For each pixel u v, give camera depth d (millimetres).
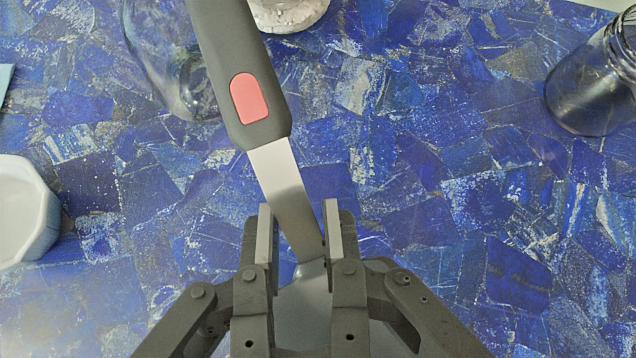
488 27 408
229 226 350
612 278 338
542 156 369
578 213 354
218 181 362
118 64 395
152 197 357
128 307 331
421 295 150
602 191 360
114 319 328
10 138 373
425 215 353
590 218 353
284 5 352
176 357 142
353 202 356
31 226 337
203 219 352
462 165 366
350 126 377
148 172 364
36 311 330
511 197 358
